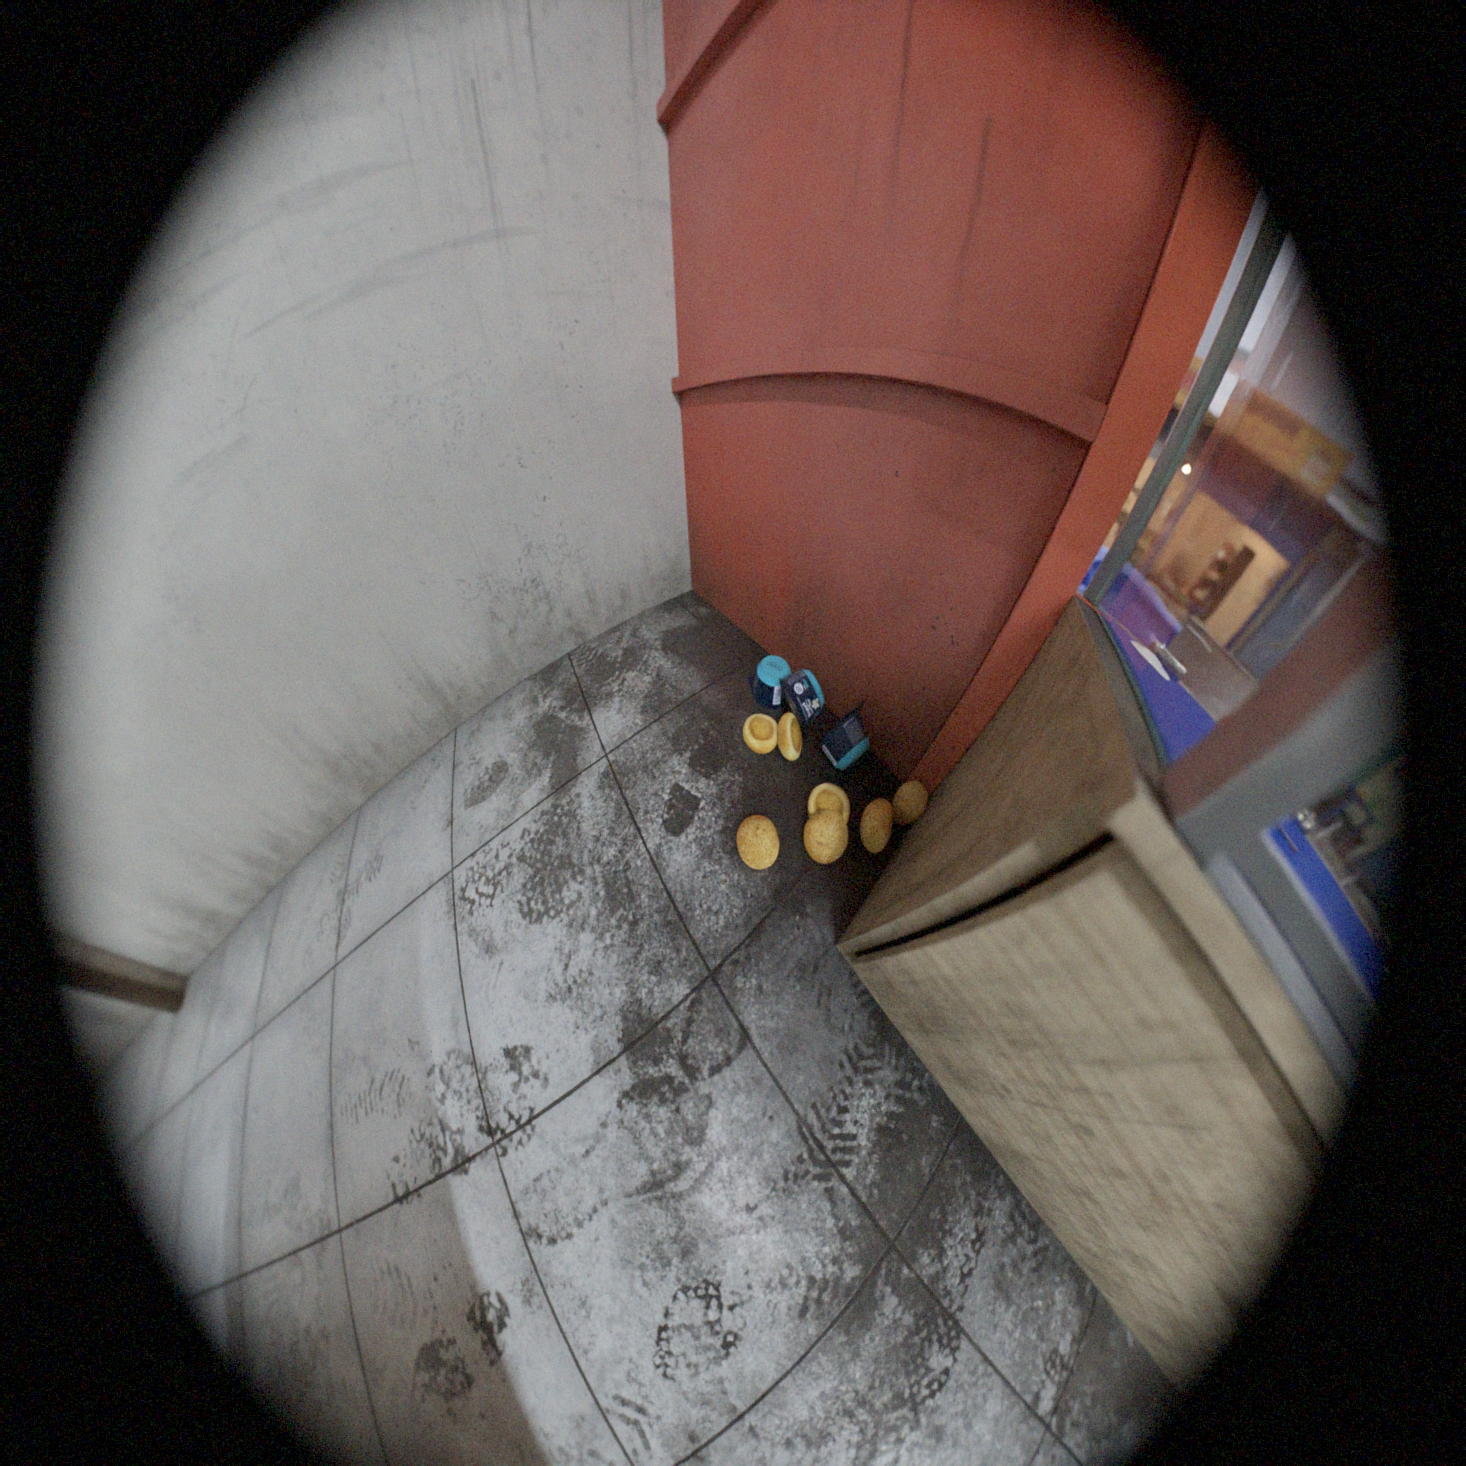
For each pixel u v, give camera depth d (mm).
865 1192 175
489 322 240
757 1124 233
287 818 276
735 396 425
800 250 200
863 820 419
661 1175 199
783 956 346
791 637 614
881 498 319
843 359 242
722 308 333
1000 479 187
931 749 387
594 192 188
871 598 407
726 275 289
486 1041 255
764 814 467
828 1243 148
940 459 232
